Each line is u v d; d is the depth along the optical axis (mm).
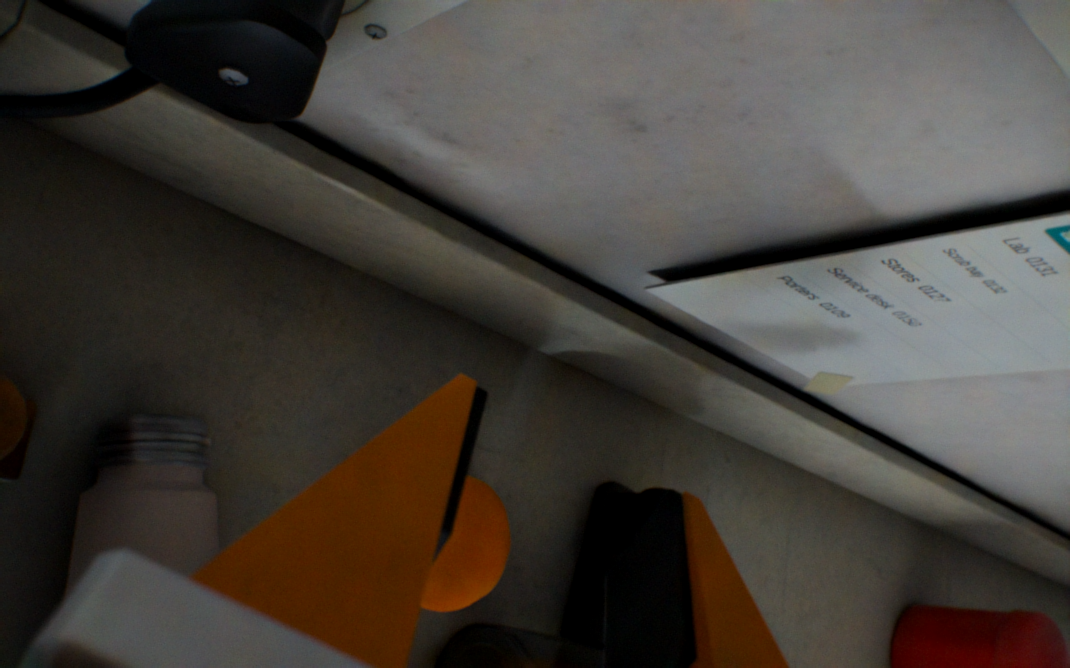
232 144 369
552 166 382
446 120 362
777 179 363
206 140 370
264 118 229
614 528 553
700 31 289
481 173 398
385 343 482
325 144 396
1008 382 526
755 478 675
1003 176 336
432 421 121
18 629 362
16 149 377
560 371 560
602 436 578
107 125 371
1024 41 270
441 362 504
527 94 337
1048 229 345
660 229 419
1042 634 720
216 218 430
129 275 402
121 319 398
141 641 67
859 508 761
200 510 364
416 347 494
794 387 595
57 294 382
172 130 366
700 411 612
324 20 217
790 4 272
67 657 65
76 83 344
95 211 395
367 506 99
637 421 600
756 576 665
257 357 436
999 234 354
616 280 481
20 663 361
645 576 132
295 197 406
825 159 345
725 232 412
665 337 513
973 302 413
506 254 444
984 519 773
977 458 677
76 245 389
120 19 335
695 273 457
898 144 328
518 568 525
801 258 423
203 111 353
